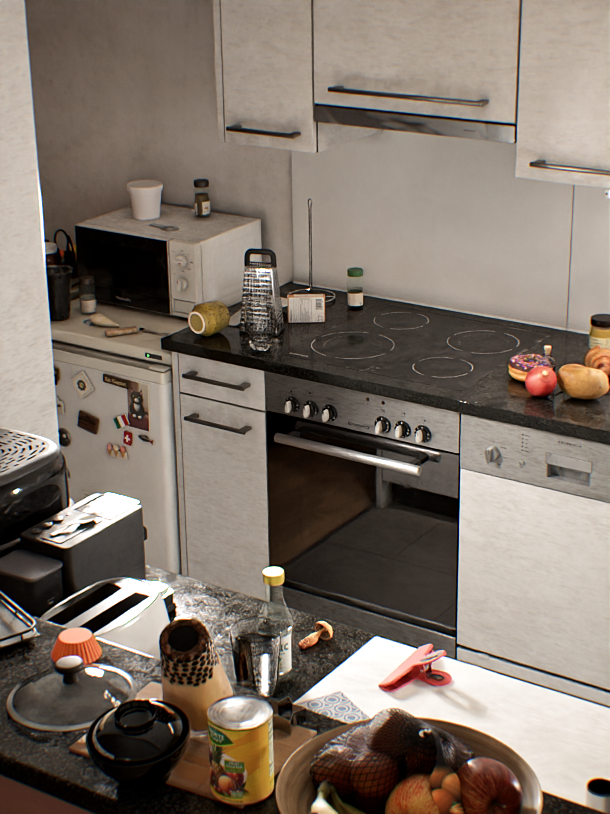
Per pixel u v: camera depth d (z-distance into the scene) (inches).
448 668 100.13
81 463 173.66
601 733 93.19
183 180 184.19
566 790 87.91
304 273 178.34
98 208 192.81
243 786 73.22
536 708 95.74
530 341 159.10
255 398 158.36
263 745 72.97
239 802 73.52
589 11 136.59
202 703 77.49
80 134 190.74
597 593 143.21
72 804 77.53
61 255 191.98
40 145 194.86
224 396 160.54
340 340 160.38
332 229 174.39
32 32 189.94
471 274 166.41
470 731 74.34
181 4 176.68
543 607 146.93
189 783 75.25
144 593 95.85
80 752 77.94
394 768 70.34
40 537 98.44
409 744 70.44
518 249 162.45
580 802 86.72
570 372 142.71
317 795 70.60
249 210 180.25
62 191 195.21
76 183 193.53
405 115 149.62
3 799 80.46
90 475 173.46
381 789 69.79
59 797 76.34
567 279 160.43
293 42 153.99
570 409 141.57
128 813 73.86
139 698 82.33
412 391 146.60
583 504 141.13
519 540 146.09
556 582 145.28
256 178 178.32
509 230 162.35
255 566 165.41
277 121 157.85
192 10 176.10
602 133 139.30
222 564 167.95
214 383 158.65
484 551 148.65
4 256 107.26
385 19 147.67
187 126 181.45
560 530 143.30
